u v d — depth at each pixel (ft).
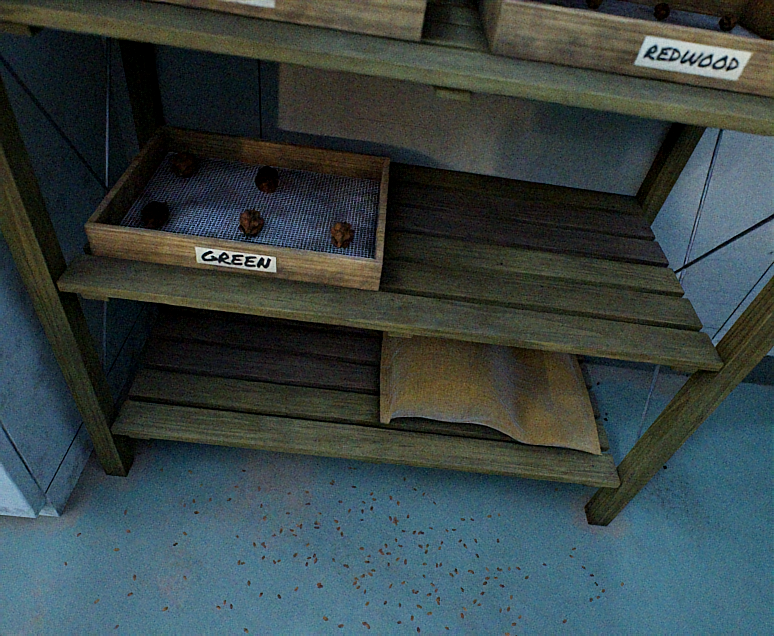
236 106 3.657
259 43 1.823
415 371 3.606
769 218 2.727
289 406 3.753
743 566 3.996
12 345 2.864
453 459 3.624
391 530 3.841
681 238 4.238
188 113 3.704
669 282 3.264
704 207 4.041
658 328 2.947
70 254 3.329
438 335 2.751
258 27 1.913
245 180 3.445
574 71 2.020
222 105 3.656
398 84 3.513
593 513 4.009
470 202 3.610
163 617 3.276
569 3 2.645
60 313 2.743
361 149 3.834
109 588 3.348
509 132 3.704
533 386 4.024
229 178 3.438
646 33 1.956
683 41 1.969
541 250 3.379
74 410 3.625
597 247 3.429
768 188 3.913
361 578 3.584
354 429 3.689
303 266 2.762
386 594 3.534
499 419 3.634
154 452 4.025
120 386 4.331
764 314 2.594
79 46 3.143
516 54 2.023
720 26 2.714
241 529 3.708
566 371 4.166
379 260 2.753
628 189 3.964
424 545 3.796
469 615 3.510
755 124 1.943
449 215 3.466
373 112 3.647
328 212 3.273
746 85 2.065
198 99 3.634
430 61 1.897
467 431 3.801
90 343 3.060
